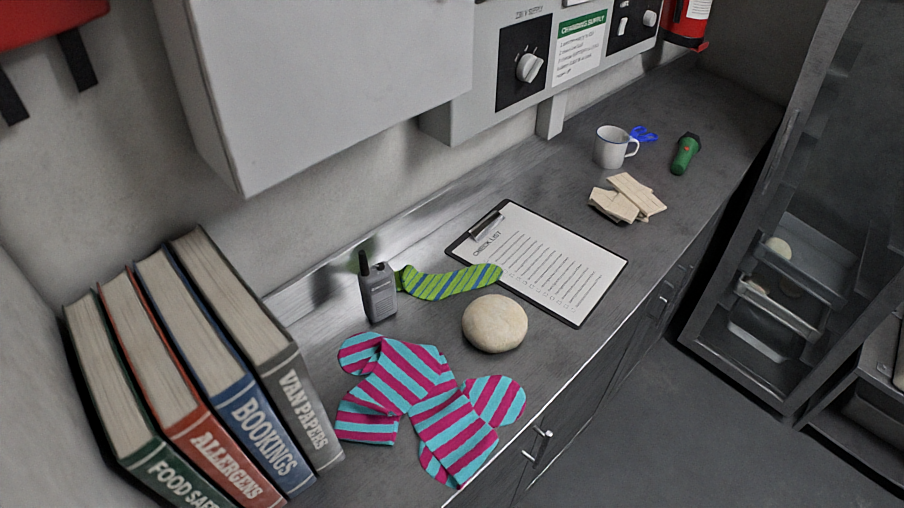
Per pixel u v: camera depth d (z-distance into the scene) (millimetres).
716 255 2157
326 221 827
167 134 542
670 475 1499
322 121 529
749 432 1583
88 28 404
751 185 1844
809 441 1522
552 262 978
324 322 881
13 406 277
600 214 1090
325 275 877
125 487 404
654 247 1013
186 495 467
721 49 1645
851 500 1344
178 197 599
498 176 1124
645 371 1807
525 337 855
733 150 1307
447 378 793
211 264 561
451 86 648
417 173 934
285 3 418
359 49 510
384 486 668
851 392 1471
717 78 1689
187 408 424
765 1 1403
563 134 1245
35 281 489
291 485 622
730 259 1472
